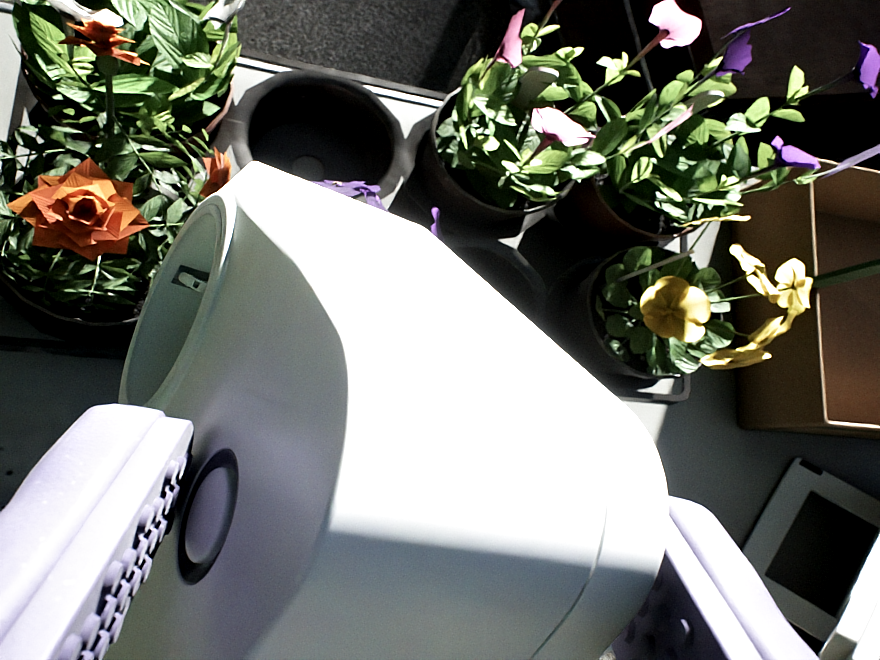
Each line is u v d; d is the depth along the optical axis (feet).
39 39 0.963
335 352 0.220
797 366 1.637
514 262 1.499
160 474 0.236
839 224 2.009
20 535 0.193
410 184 1.455
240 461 0.254
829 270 1.964
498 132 1.280
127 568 0.211
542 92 1.409
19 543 0.190
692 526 0.278
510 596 0.227
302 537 0.198
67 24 0.848
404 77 4.304
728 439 1.770
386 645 0.218
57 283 1.041
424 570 0.209
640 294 1.478
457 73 4.431
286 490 0.216
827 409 1.868
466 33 4.508
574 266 1.545
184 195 1.177
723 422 1.776
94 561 0.192
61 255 1.131
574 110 1.368
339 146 1.568
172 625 0.254
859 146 4.674
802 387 1.617
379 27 4.313
